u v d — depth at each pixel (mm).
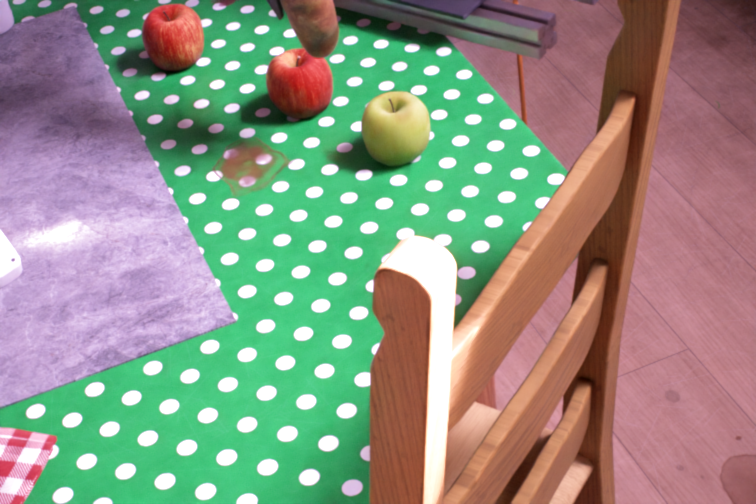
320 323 1391
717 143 2740
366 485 1233
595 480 1632
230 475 1261
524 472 1611
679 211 2607
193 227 1525
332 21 1504
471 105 1628
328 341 1371
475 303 1076
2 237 1500
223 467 1269
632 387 2303
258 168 1588
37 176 1624
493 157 1552
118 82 1753
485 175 1530
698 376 2303
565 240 1153
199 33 1740
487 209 1488
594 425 1573
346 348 1361
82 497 1263
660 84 1268
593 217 1217
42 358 1398
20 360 1400
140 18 1860
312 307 1409
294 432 1289
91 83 1754
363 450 1263
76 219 1556
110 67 1781
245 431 1297
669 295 2449
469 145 1573
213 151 1623
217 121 1666
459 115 1616
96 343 1405
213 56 1771
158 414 1327
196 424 1311
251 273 1458
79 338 1413
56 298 1462
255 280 1450
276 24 1808
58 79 1770
